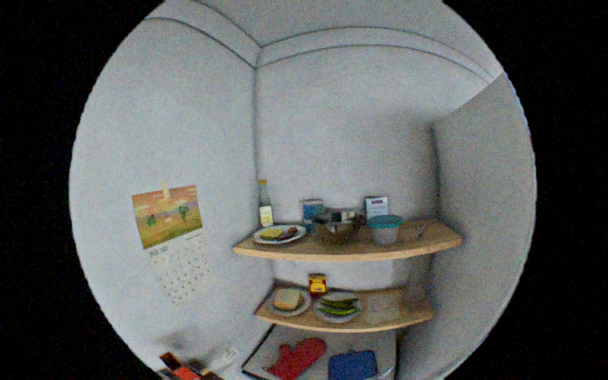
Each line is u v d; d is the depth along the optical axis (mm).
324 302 554
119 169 150
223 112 492
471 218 248
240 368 293
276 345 479
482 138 165
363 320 424
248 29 402
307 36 505
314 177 632
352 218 537
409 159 514
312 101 603
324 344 459
